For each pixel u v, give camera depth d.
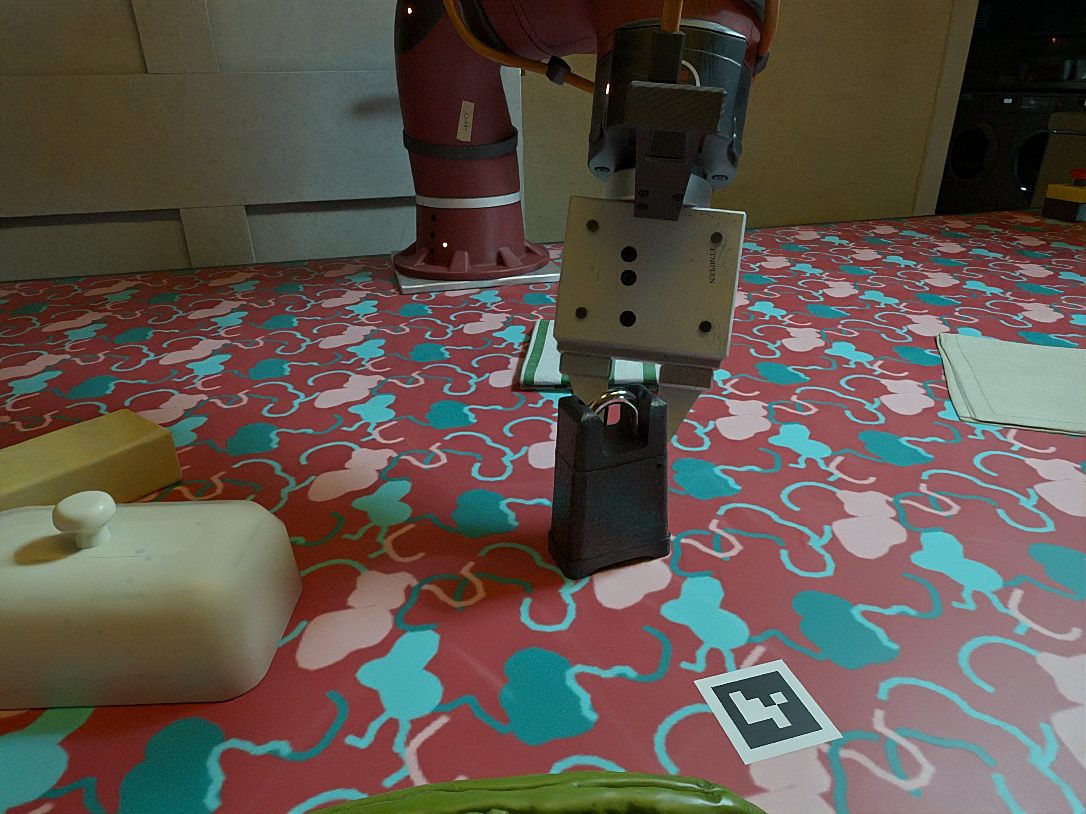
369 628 0.338
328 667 0.316
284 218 1.105
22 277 1.049
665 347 0.364
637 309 0.365
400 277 0.894
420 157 0.860
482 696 0.300
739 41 0.324
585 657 0.319
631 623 0.338
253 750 0.277
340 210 1.121
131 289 0.901
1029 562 0.375
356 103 1.053
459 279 0.872
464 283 0.872
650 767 0.268
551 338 0.678
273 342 0.710
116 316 0.797
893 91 1.514
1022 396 0.561
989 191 5.009
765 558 0.382
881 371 0.617
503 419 0.542
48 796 0.260
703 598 0.353
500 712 0.292
